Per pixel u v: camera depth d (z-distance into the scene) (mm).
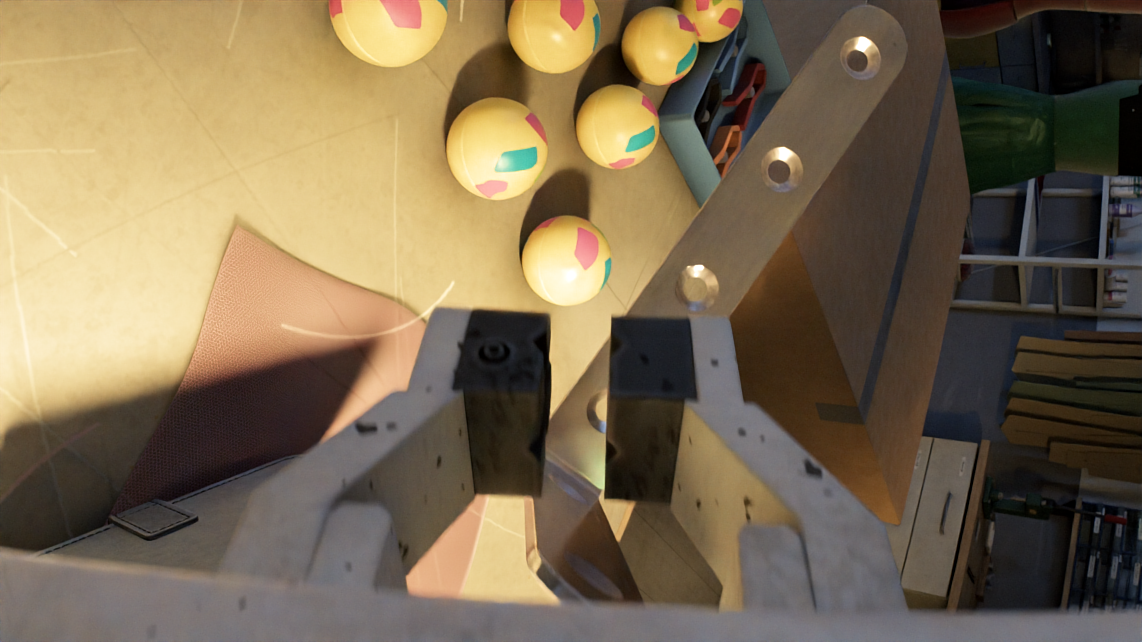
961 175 1838
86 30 327
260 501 71
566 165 617
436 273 514
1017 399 3125
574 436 163
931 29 1518
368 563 66
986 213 4123
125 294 353
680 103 709
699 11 692
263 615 54
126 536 332
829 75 165
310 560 66
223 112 386
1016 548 3094
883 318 1322
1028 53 3616
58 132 322
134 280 356
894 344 1400
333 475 74
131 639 51
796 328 1127
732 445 78
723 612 56
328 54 433
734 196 164
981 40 3675
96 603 54
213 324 391
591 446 163
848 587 64
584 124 593
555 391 626
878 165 1244
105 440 349
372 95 461
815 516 70
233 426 404
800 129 165
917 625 54
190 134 373
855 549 67
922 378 1614
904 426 1514
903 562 2780
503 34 548
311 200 433
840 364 1158
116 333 351
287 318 426
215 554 314
